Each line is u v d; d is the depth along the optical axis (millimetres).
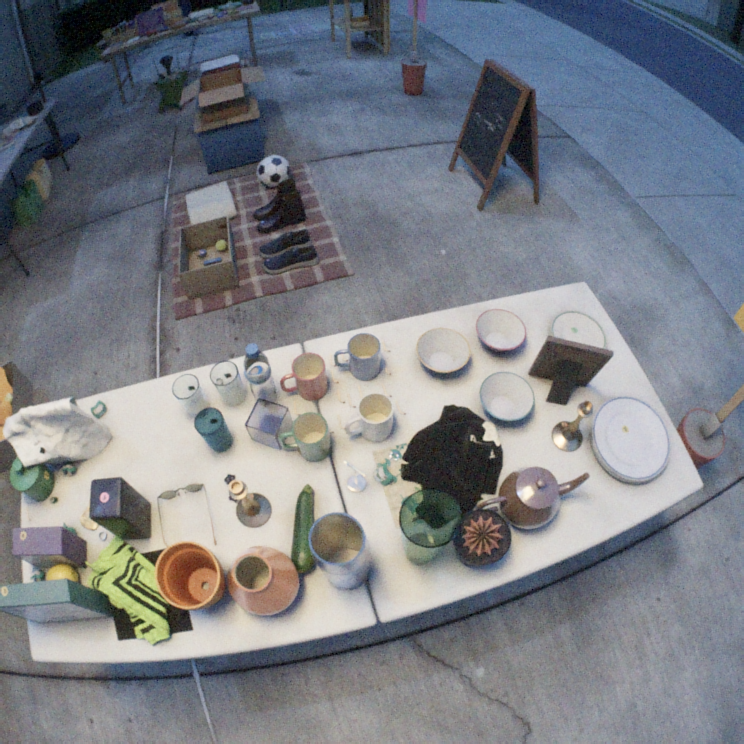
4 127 2749
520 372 1236
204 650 844
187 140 3466
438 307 2344
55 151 3630
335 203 2834
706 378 2089
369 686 1398
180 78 3654
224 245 2542
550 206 2841
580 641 1448
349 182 2965
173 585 859
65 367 2172
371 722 1316
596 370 1099
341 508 1041
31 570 903
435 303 2359
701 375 2100
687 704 1207
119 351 2223
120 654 815
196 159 3255
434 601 917
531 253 2575
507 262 2529
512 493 948
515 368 1243
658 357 2167
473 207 2808
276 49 4848
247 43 5150
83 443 1051
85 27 6638
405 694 1378
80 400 1196
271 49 4864
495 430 1118
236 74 2823
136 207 2939
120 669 1365
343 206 2814
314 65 4371
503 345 1277
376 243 2613
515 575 942
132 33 3813
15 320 2386
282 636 873
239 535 1000
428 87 3934
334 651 1475
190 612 892
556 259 2552
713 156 3594
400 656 1463
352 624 891
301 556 924
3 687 1191
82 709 1229
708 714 1151
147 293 2447
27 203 2847
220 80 2821
